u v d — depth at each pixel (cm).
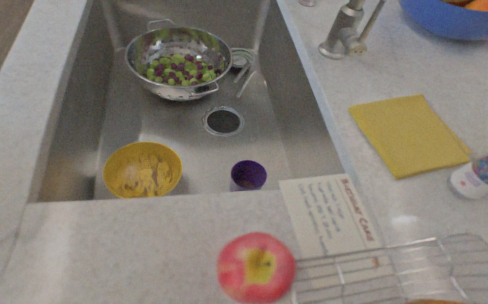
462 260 37.0
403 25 70.1
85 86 60.8
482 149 48.9
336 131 48.4
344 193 40.8
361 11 50.5
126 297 30.5
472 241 38.7
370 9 72.7
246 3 81.5
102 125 71.9
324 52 58.3
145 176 64.9
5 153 38.6
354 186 41.8
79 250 32.7
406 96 52.0
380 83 55.8
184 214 36.7
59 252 32.3
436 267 34.3
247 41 93.1
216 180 66.7
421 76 58.8
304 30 63.4
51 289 30.1
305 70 59.5
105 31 78.1
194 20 84.4
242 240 29.2
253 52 95.3
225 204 38.0
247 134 75.5
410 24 70.9
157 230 35.2
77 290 30.3
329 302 32.4
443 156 45.4
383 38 65.3
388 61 60.3
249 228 36.5
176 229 35.5
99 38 72.1
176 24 84.9
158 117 75.5
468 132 50.9
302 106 61.7
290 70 67.7
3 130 40.7
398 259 36.2
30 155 38.9
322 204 39.5
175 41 82.7
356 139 47.0
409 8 64.7
